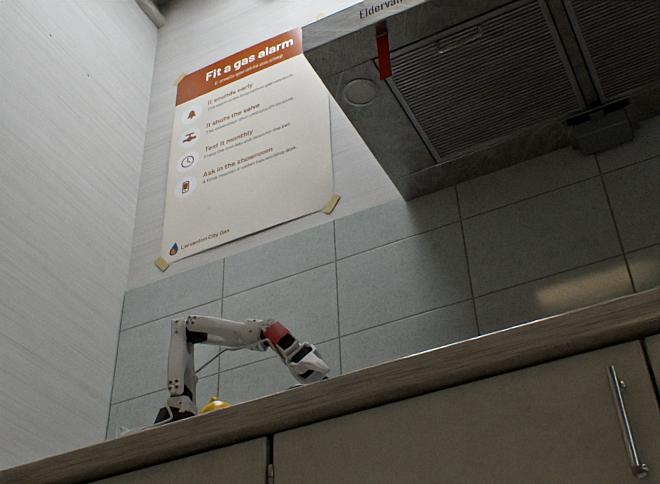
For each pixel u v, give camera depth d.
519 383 1.032
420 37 1.676
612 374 0.950
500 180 1.955
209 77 2.682
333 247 2.074
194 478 1.171
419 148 1.910
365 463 1.067
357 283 1.983
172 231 2.378
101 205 2.355
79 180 2.301
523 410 1.012
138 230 2.448
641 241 1.718
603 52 1.723
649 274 1.673
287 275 2.093
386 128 1.860
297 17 2.644
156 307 2.238
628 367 0.983
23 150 2.134
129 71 2.708
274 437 1.148
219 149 2.475
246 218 2.271
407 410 1.080
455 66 1.735
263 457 1.140
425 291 1.886
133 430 1.417
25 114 2.184
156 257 2.353
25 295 1.984
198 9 2.920
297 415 1.132
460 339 1.784
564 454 0.963
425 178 1.986
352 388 1.113
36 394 1.920
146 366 2.143
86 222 2.272
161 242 2.377
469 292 1.834
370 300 1.940
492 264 1.845
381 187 2.118
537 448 0.981
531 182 1.913
